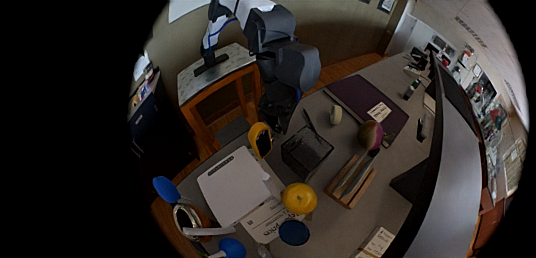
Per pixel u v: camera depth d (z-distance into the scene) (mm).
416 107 639
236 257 96
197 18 372
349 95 499
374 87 582
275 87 257
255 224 208
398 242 92
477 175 153
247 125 934
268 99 292
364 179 311
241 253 114
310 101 468
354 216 275
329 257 194
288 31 200
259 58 210
